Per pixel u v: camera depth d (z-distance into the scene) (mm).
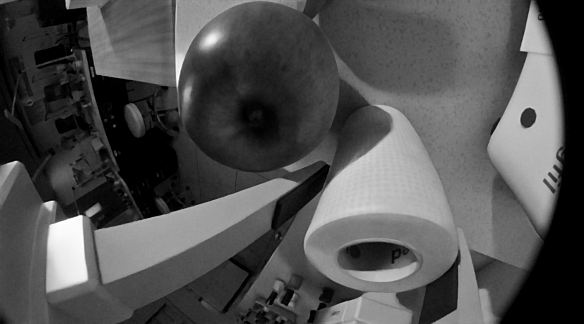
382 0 60
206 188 2100
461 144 60
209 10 112
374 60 75
